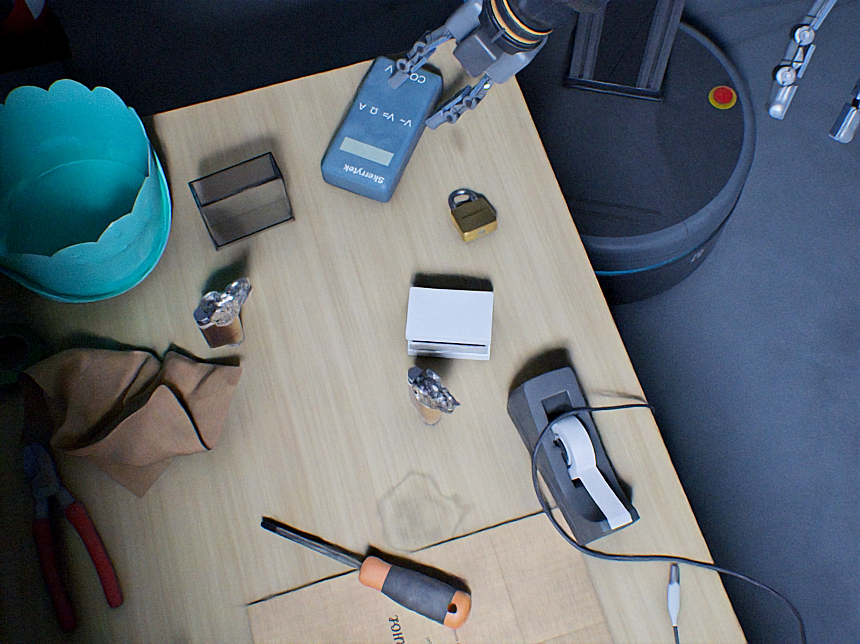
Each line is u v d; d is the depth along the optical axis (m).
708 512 1.921
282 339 1.088
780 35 2.333
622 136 1.933
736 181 1.895
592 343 1.082
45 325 1.099
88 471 1.037
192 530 1.012
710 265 2.116
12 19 1.503
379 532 1.008
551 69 1.994
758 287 2.096
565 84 1.972
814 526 1.909
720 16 2.356
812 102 2.263
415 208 1.147
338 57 2.330
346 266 1.121
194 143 1.184
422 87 1.168
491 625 0.969
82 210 1.146
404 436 1.045
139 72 2.319
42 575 0.998
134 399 1.022
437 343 1.066
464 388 1.064
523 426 1.011
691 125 1.940
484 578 0.985
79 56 2.337
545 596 0.978
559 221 1.138
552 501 1.018
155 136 1.188
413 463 1.034
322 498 1.022
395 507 1.018
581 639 0.963
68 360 1.028
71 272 1.036
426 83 1.170
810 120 2.246
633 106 1.958
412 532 1.008
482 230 1.117
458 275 1.115
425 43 1.056
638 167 1.907
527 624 0.969
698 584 0.986
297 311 1.101
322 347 1.084
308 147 1.180
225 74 2.315
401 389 1.065
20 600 0.990
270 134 1.187
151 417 1.014
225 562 1.000
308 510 1.018
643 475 1.027
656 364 2.034
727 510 1.922
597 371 1.070
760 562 1.885
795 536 1.903
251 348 1.085
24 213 1.146
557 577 0.985
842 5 2.360
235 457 1.040
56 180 1.161
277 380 1.071
